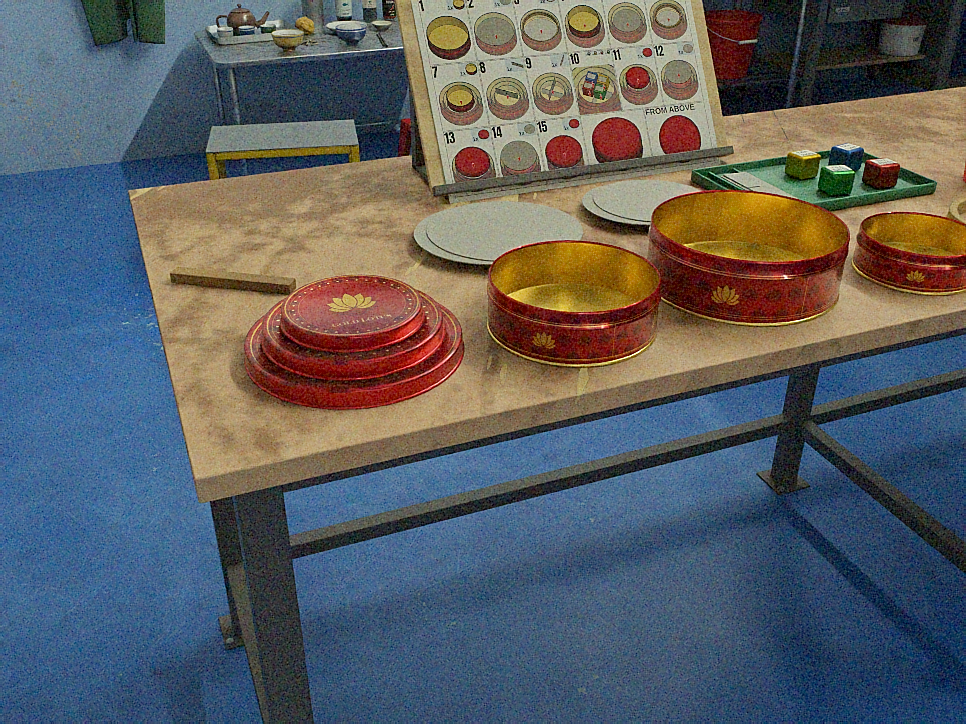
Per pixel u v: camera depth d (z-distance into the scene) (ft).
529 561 5.977
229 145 9.124
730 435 6.199
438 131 4.079
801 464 6.858
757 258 3.541
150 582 5.822
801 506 6.444
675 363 2.901
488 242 3.593
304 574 5.880
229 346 3.000
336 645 5.379
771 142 4.831
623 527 6.259
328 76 13.322
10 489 6.624
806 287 3.063
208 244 3.707
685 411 7.466
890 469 6.804
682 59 4.476
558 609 5.618
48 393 7.717
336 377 2.700
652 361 2.912
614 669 5.224
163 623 5.527
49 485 6.662
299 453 2.499
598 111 4.326
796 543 6.119
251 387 2.786
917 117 5.218
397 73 13.669
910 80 16.345
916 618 5.549
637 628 5.486
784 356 2.996
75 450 7.027
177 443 7.102
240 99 13.024
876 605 5.640
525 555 6.026
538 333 2.857
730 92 15.911
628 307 2.825
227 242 3.724
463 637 5.429
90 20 11.758
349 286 3.004
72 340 8.490
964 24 15.218
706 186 4.213
